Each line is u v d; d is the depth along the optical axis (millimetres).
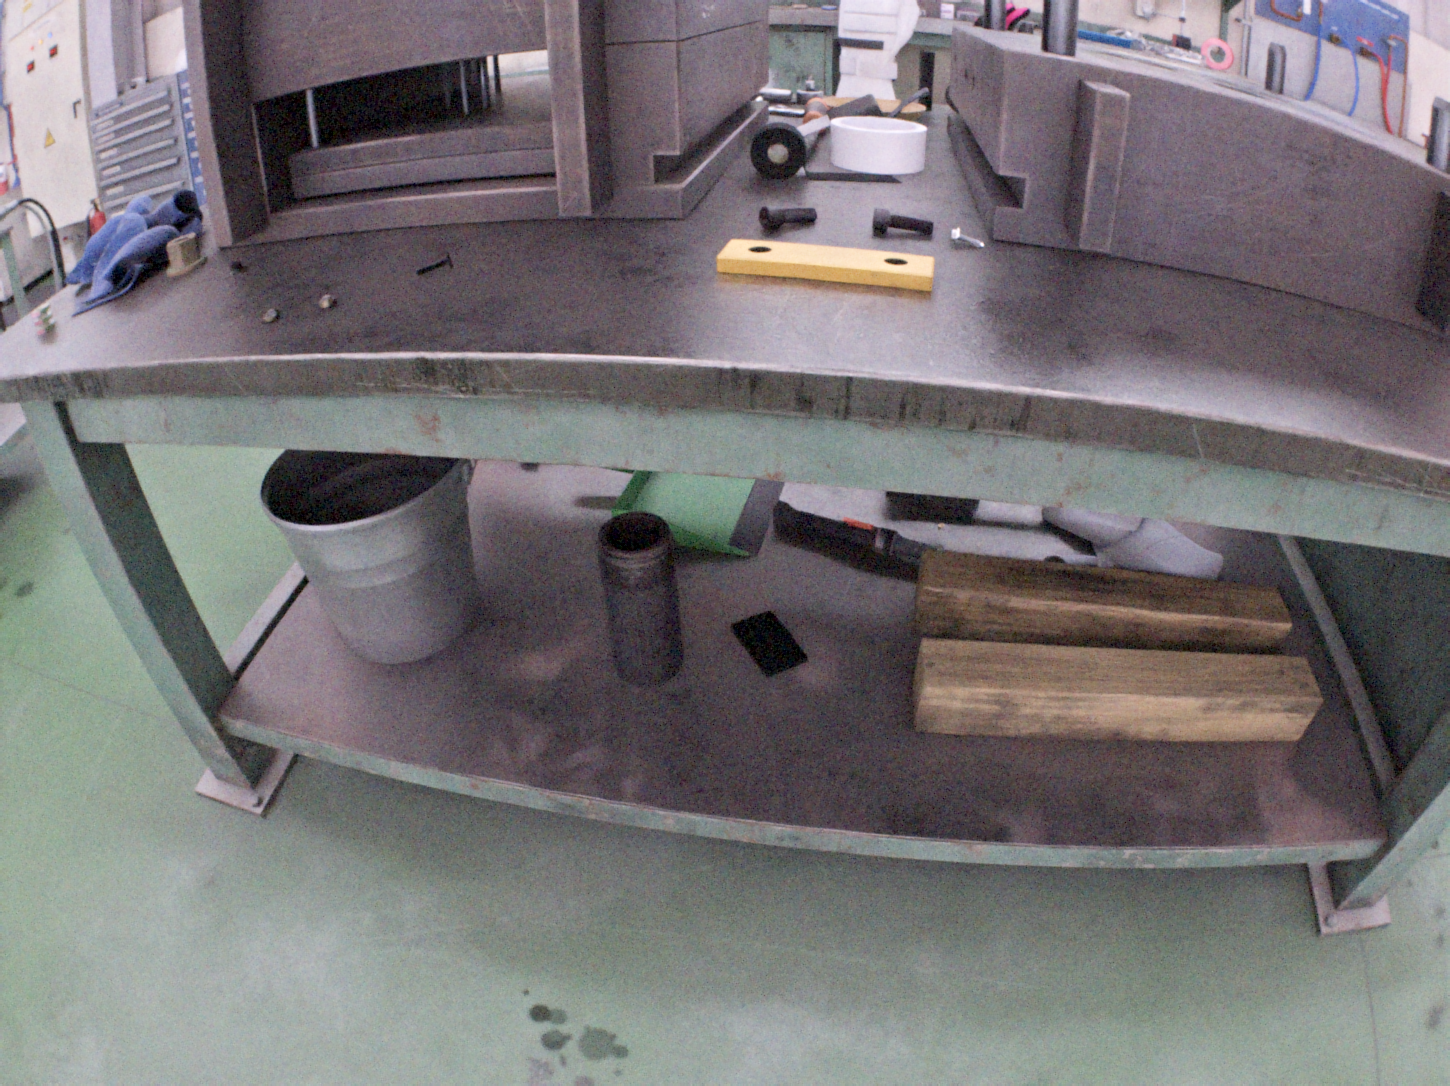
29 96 2782
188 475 1696
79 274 681
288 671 994
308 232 677
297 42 554
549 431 570
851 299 494
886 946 880
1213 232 555
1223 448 401
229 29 526
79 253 3670
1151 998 789
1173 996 785
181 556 1451
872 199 690
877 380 416
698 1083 750
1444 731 668
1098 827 811
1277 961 793
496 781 876
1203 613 954
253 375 472
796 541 1205
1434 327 540
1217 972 799
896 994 830
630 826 1018
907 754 904
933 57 1113
